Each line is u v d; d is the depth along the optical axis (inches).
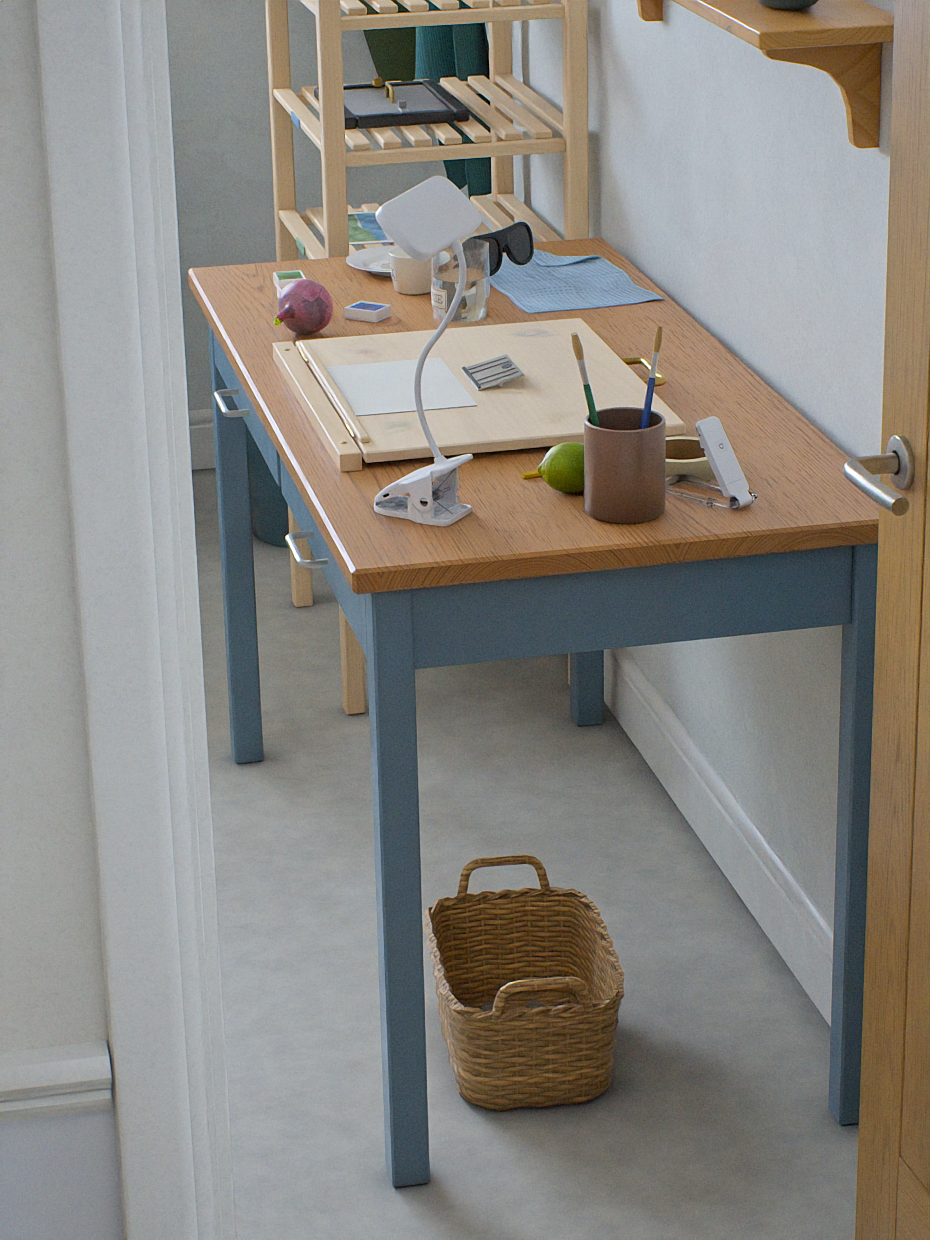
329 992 148.06
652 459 122.91
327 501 127.32
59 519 65.25
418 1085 129.20
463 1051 135.93
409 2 168.27
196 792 69.48
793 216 138.63
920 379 105.84
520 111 177.49
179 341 65.51
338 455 130.86
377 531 123.55
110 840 67.49
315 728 179.46
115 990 68.88
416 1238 127.13
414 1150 130.34
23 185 62.45
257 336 152.18
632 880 159.12
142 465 64.56
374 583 119.55
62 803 67.68
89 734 66.54
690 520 123.98
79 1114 70.64
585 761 173.97
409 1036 128.22
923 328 105.04
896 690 111.53
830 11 123.71
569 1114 136.51
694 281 155.89
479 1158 133.10
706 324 154.50
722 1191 130.08
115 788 67.06
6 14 61.11
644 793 169.57
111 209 62.33
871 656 126.56
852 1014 132.86
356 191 222.39
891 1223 118.48
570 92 170.31
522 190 192.87
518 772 172.71
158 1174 70.88
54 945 68.91
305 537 134.96
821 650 140.99
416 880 125.59
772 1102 137.10
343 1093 138.74
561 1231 127.40
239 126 218.68
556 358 144.09
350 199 222.51
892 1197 118.04
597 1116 136.29
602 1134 134.80
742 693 154.72
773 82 139.56
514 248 161.97
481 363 142.33
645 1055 141.46
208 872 70.29
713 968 149.54
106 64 61.22
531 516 124.90
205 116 217.86
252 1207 129.70
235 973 150.17
